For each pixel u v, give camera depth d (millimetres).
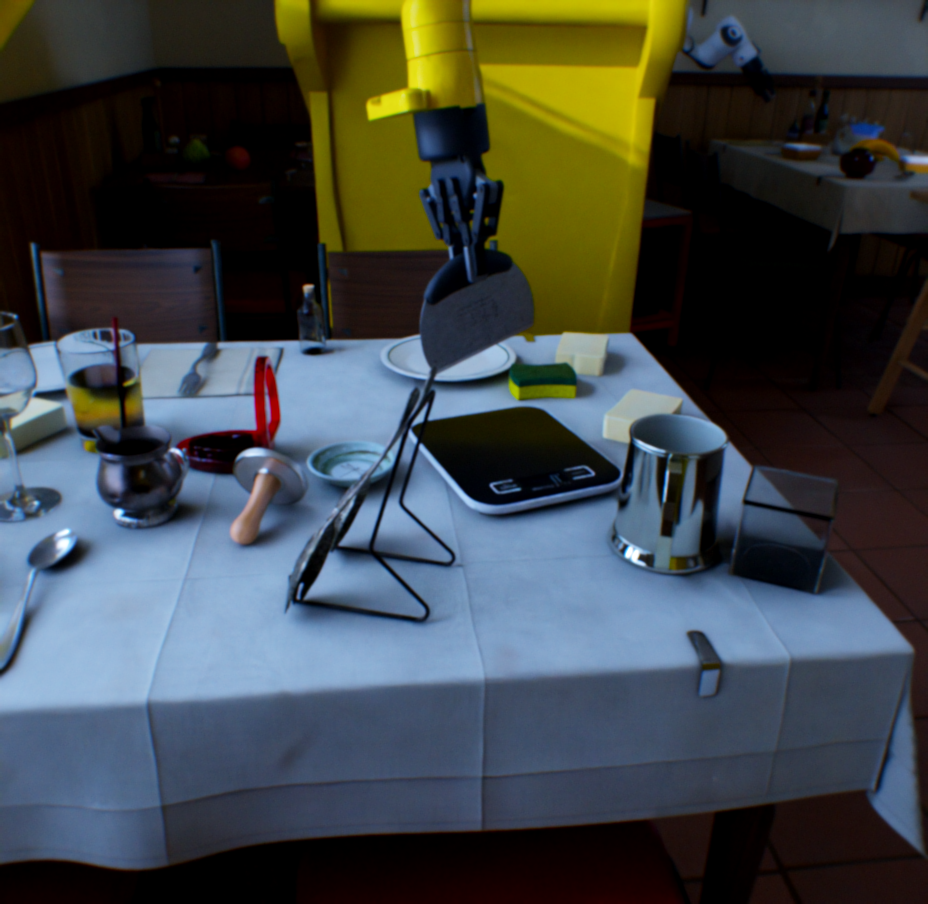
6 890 819
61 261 1619
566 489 899
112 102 2903
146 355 1290
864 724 733
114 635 704
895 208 2860
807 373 3388
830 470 2646
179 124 3647
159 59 3526
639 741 705
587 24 1726
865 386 3273
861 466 2673
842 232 2867
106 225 2793
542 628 719
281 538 839
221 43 3526
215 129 3673
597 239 2032
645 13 1697
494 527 862
